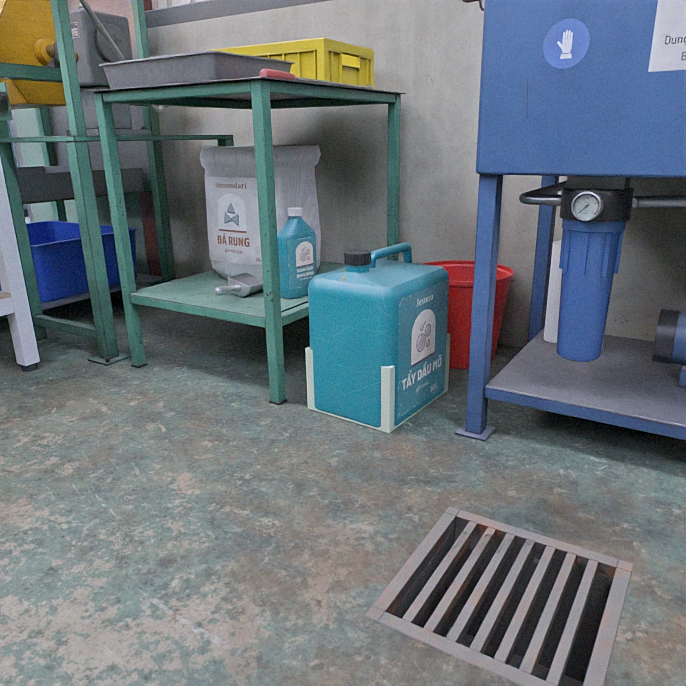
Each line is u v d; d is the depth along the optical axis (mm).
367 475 1167
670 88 935
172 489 1131
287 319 1457
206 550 961
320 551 955
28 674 743
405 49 1779
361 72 1720
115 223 1608
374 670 740
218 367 1732
